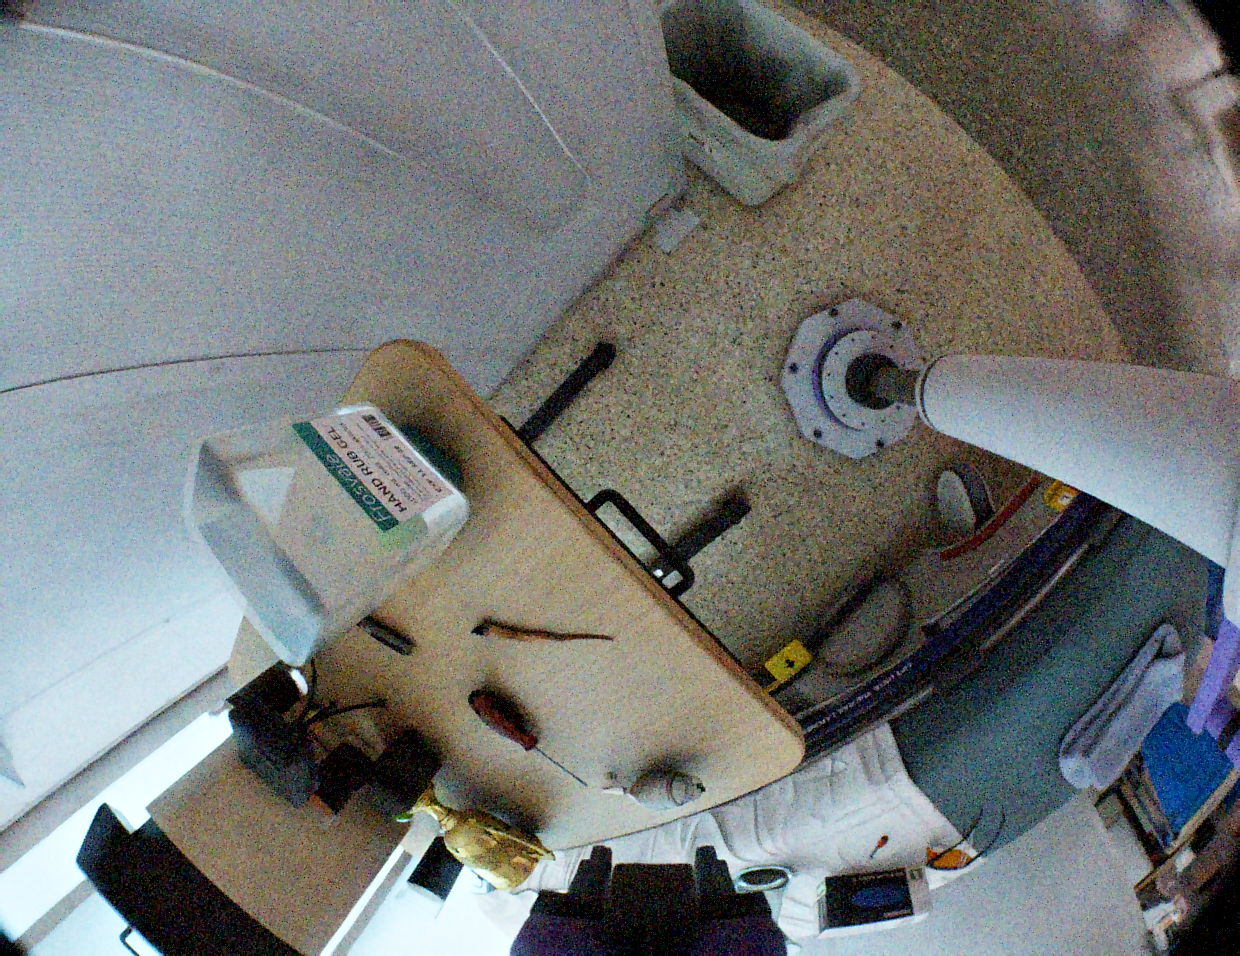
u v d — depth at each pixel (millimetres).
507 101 340
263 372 389
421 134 307
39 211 71
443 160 358
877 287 863
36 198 64
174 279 212
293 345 403
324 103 206
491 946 784
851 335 814
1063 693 341
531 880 762
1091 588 353
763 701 304
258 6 101
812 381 915
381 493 222
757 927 88
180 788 277
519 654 341
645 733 333
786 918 579
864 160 786
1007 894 489
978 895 586
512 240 599
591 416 1107
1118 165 454
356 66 197
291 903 265
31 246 78
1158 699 238
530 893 713
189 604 550
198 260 222
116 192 119
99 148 86
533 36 275
